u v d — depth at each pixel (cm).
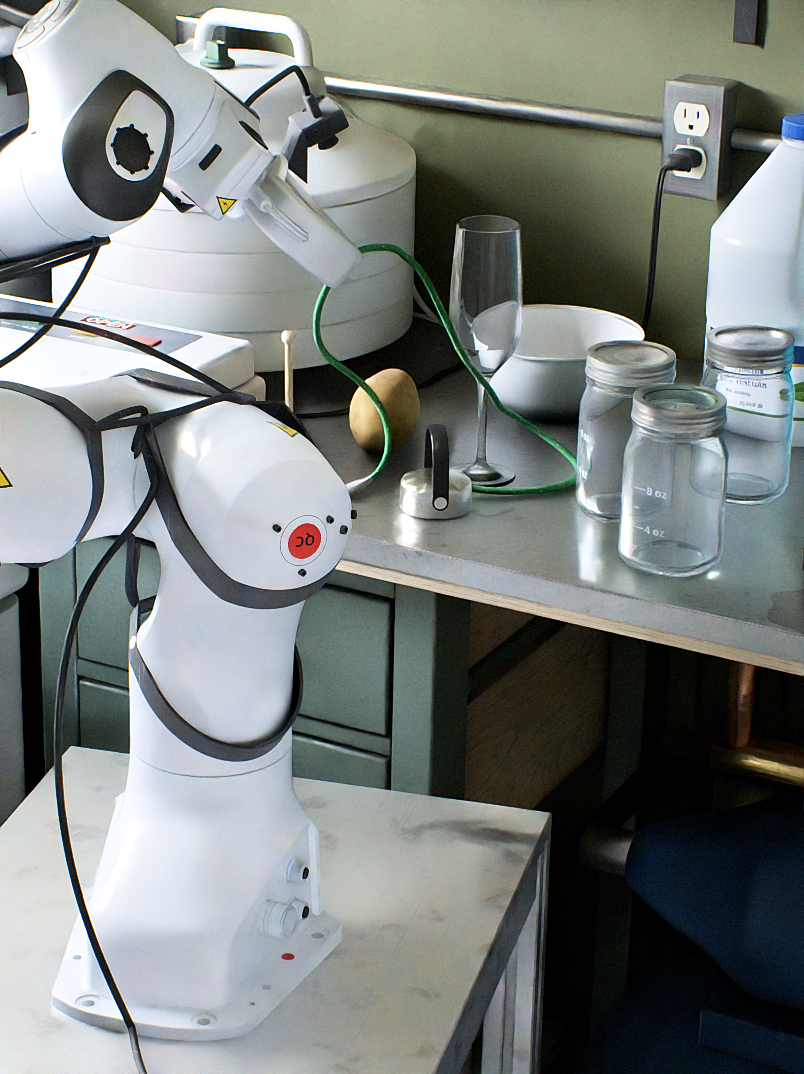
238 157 193.4
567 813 274.2
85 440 164.8
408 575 206.9
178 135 195.1
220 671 173.6
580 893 276.7
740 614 195.0
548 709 246.9
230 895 175.2
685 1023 238.3
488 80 251.7
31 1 248.1
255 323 232.9
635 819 261.4
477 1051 269.6
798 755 230.2
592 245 252.0
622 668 256.5
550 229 253.6
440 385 242.5
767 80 238.4
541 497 216.5
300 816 182.4
